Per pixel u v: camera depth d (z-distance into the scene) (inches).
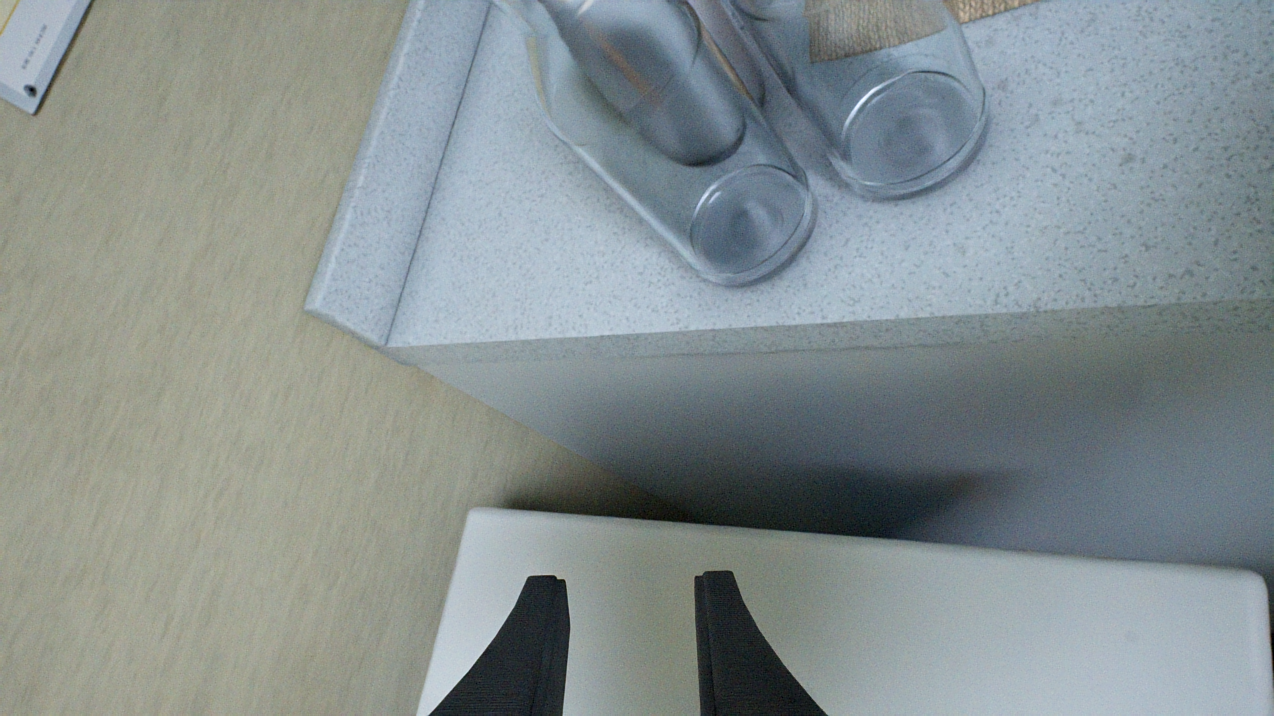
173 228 19.79
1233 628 13.25
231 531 20.63
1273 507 22.61
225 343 20.70
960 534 31.72
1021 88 16.96
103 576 18.29
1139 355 16.29
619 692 17.97
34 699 17.18
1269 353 15.30
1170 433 19.42
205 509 20.13
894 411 21.43
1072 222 15.40
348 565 23.28
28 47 17.43
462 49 26.68
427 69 25.46
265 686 21.19
